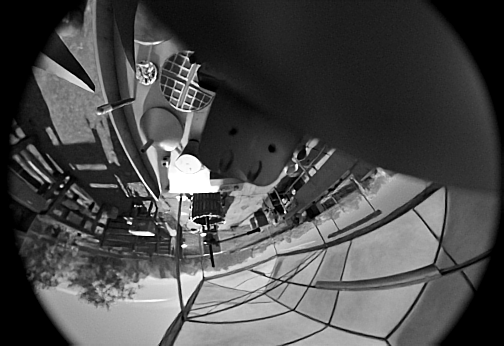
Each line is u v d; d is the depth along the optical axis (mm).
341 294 685
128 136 197
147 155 297
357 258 1002
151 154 303
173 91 176
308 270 1791
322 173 1419
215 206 962
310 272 1689
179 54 115
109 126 450
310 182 1634
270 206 2704
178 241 1207
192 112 268
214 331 449
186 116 269
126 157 784
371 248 904
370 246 951
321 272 1456
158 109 197
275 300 1385
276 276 2410
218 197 1097
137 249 1822
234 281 2507
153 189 396
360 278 669
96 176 617
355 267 893
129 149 212
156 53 98
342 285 499
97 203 862
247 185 2226
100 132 407
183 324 404
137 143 243
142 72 109
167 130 233
